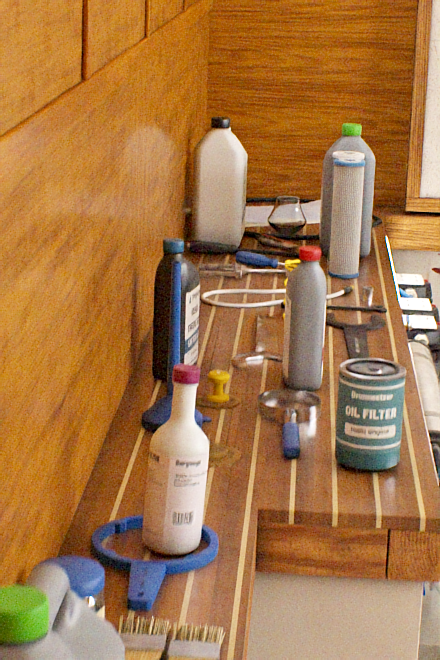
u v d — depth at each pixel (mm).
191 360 2515
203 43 3821
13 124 1415
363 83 4020
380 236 3696
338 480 2083
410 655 2040
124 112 2260
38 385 1622
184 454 1783
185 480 1791
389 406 2087
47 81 1587
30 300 1549
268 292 3095
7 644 1000
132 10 2297
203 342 2731
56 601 1089
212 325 2845
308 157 4080
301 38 4000
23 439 1548
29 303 1545
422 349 3245
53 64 1618
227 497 2009
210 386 2478
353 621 2032
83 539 1859
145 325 2721
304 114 4051
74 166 1799
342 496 2026
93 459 2100
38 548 1674
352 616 2030
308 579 2020
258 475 2091
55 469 1767
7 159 1354
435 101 3914
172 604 1693
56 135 1611
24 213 1493
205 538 1867
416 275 3909
